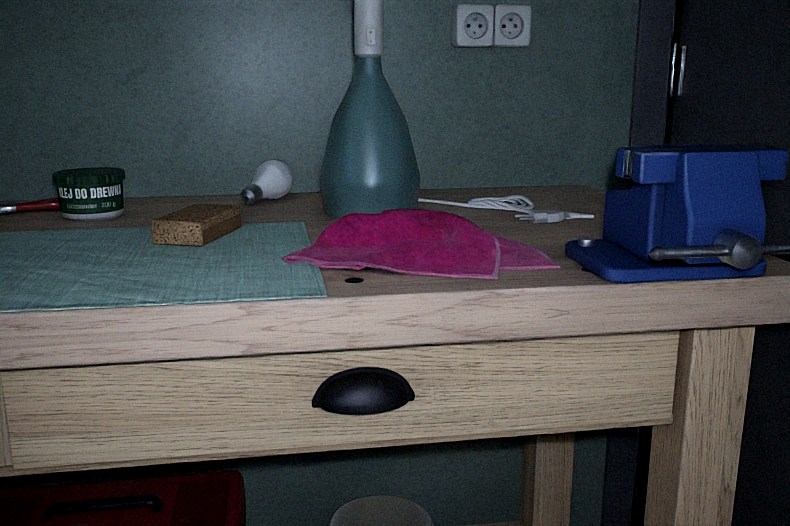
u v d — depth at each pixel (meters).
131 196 1.212
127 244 0.881
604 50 1.273
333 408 0.744
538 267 0.773
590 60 1.273
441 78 1.242
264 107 1.210
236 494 1.173
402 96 1.239
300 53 1.198
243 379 0.744
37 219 1.033
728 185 0.675
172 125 1.195
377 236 0.849
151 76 1.172
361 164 0.995
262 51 1.188
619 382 0.811
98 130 1.179
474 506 1.454
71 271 0.766
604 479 1.477
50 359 0.653
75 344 0.653
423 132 1.259
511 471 1.447
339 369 0.757
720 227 0.669
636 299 0.727
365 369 0.759
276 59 1.194
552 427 0.812
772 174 0.697
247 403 0.751
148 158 1.201
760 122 1.062
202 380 0.738
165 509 1.131
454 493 1.440
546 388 0.799
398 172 1.007
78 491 1.179
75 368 0.715
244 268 0.774
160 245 0.874
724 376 0.817
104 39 1.148
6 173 1.174
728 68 1.136
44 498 1.160
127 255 0.830
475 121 1.269
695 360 0.806
